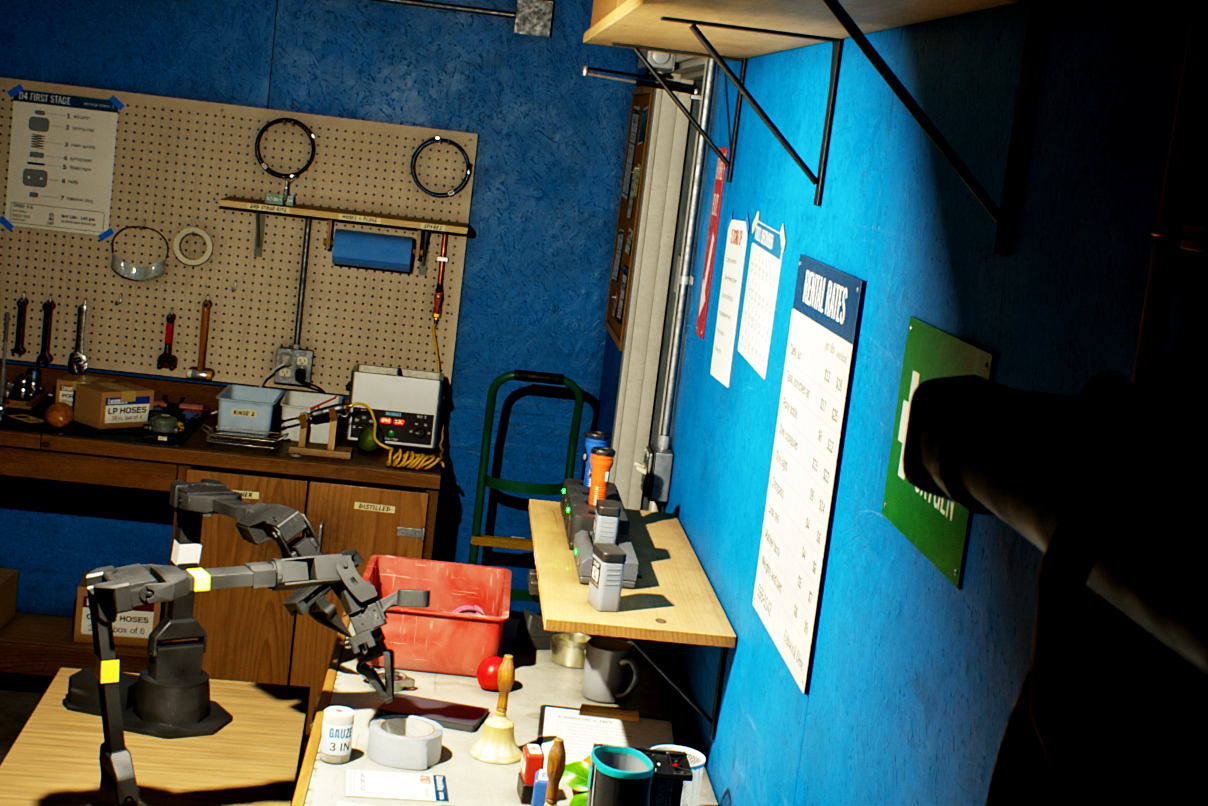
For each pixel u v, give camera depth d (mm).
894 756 1729
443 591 3417
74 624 5412
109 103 5246
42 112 5236
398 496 4902
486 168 5383
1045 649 400
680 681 3178
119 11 5237
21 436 4791
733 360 2975
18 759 2984
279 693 3466
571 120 5381
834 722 1989
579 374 5497
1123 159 1294
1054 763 405
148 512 5461
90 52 5248
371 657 2663
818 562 2129
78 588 5221
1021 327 1484
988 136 1640
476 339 5457
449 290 5402
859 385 2045
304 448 4946
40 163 5257
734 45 2803
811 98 2532
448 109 5349
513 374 5067
